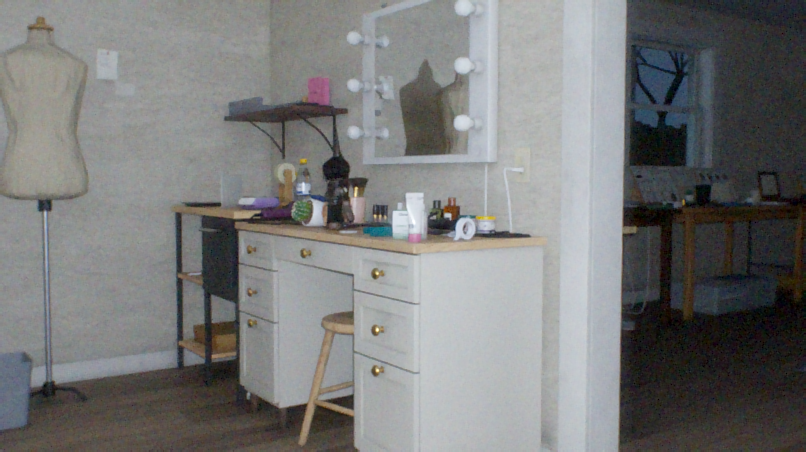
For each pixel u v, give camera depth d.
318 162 3.661
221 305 3.964
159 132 3.743
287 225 2.881
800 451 2.678
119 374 3.677
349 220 2.656
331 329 2.619
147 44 3.691
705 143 6.302
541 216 2.468
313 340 2.931
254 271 2.963
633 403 3.241
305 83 3.743
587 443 2.332
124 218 3.668
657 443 2.755
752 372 3.760
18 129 3.083
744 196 6.585
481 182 2.702
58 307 3.520
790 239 7.034
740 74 6.468
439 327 2.154
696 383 3.558
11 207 3.391
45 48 3.104
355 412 2.378
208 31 3.857
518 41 2.529
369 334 2.312
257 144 4.035
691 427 2.932
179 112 3.794
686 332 4.727
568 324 2.362
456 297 2.184
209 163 3.892
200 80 3.846
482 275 2.235
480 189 2.707
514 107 2.554
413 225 2.157
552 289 2.438
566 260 2.361
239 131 3.975
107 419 3.013
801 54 6.992
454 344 2.188
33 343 3.468
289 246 2.712
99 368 3.624
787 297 6.110
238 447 2.705
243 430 2.886
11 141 3.085
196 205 3.598
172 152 3.783
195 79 3.831
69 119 3.173
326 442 2.758
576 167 2.317
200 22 3.832
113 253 3.647
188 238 3.849
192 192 3.850
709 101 6.261
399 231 2.253
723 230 6.435
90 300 3.598
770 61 6.713
